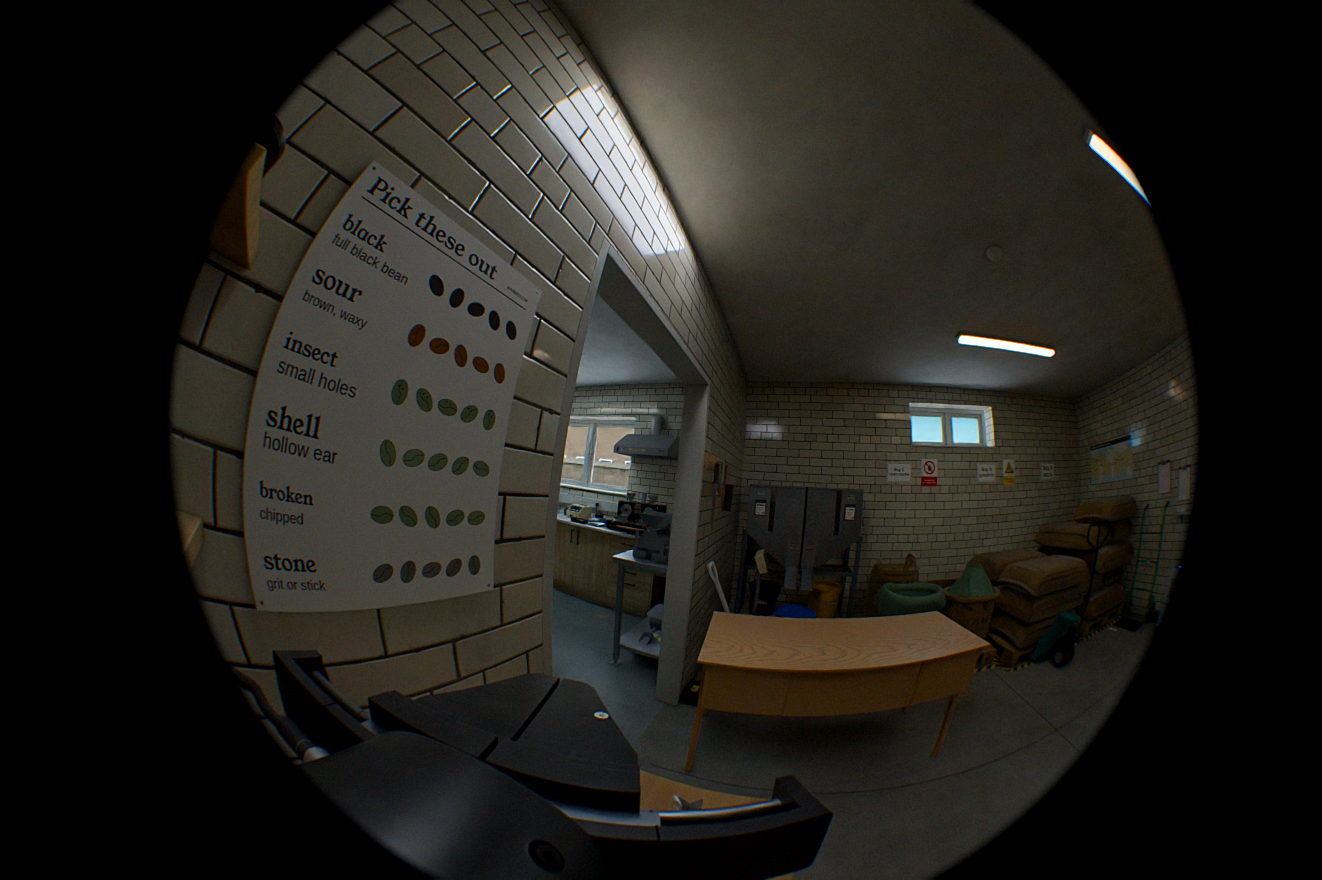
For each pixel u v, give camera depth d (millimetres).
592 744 54
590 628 2348
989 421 2432
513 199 421
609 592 2866
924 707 995
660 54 464
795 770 792
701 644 1901
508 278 449
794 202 1068
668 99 650
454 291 352
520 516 515
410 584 281
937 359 2136
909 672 787
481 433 429
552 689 88
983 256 935
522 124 369
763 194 1059
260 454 97
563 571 3094
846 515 2376
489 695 65
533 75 323
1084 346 980
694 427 1765
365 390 240
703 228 1320
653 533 2038
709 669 984
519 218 448
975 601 1387
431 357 333
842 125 633
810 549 2376
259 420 96
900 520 2598
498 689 72
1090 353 984
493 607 426
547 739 51
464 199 325
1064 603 815
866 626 1205
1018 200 513
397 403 287
